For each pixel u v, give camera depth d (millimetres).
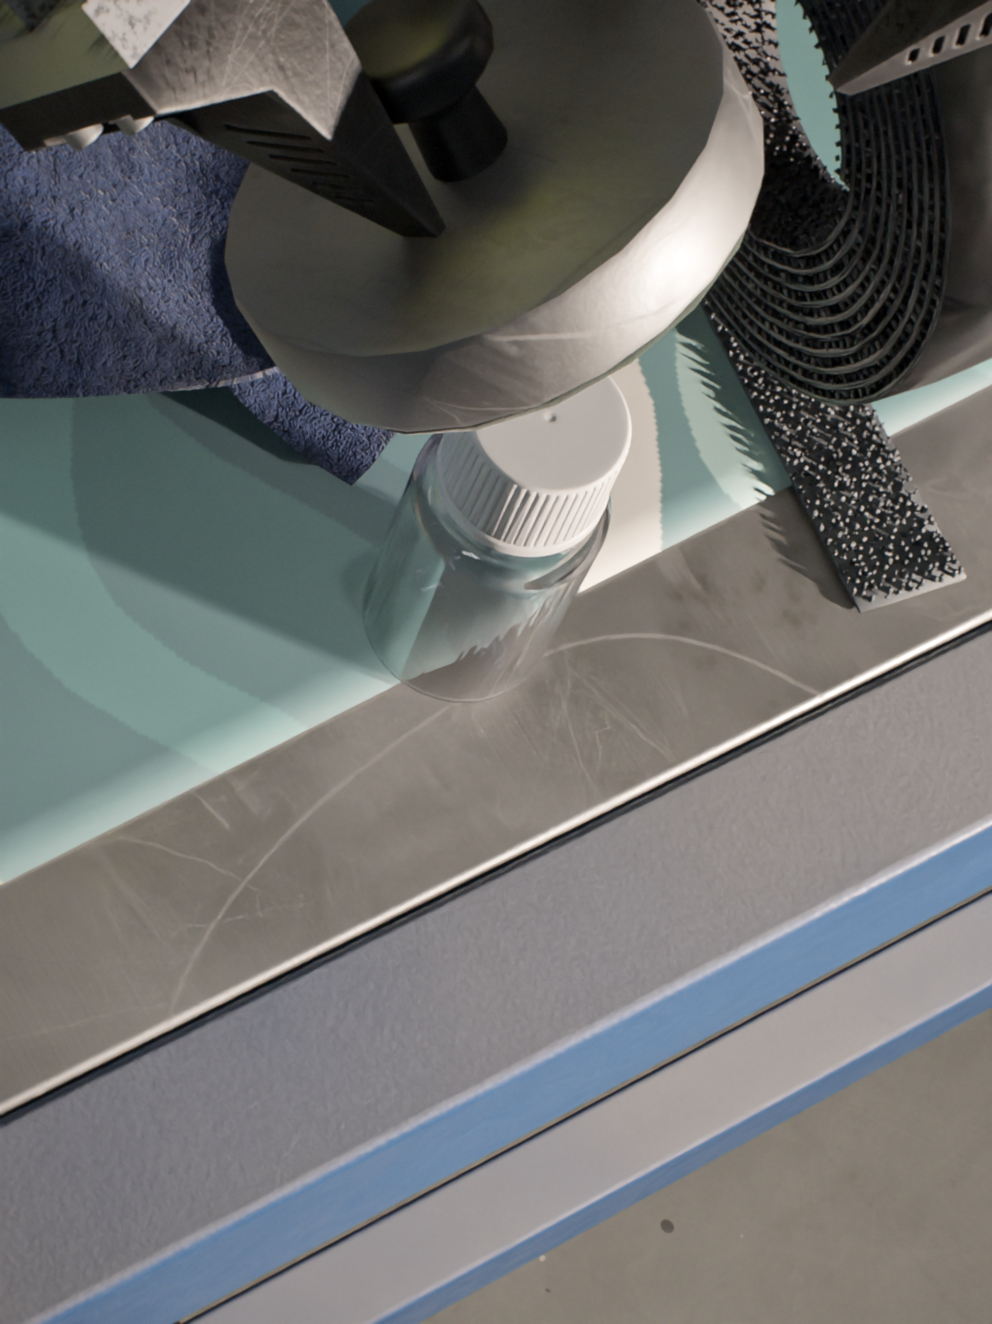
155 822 705
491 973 709
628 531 753
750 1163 1719
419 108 544
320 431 736
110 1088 683
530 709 732
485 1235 1147
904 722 750
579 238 540
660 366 770
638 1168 1167
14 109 524
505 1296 1668
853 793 741
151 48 504
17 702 708
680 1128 1175
